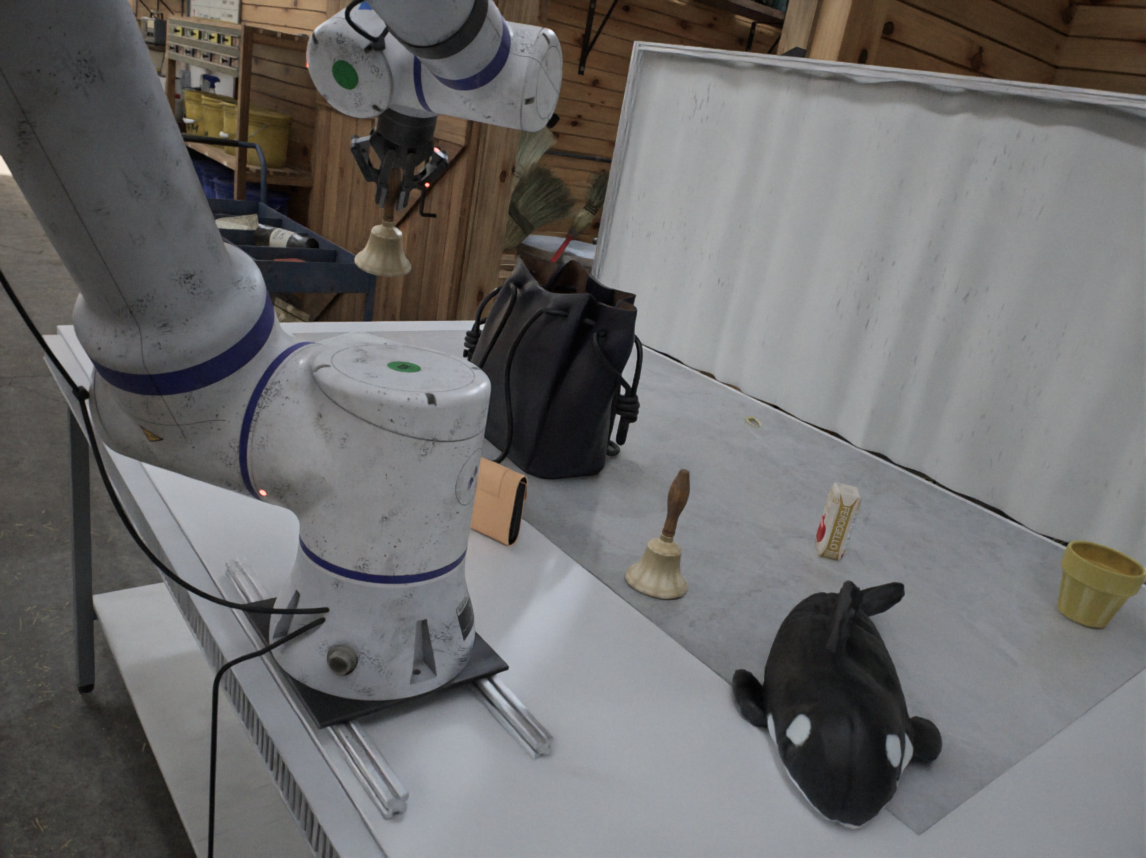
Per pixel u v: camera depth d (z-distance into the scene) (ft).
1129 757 3.101
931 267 5.403
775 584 3.831
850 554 4.258
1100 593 3.882
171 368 2.270
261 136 12.945
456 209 10.203
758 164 6.393
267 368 2.479
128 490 3.654
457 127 9.919
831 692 2.646
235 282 2.364
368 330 6.369
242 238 10.704
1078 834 2.674
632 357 6.965
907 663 3.415
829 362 6.023
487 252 10.585
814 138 5.975
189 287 2.212
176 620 5.958
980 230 5.131
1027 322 4.991
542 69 2.782
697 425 5.675
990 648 3.642
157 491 3.664
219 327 2.296
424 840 2.218
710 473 4.926
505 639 3.098
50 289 14.764
